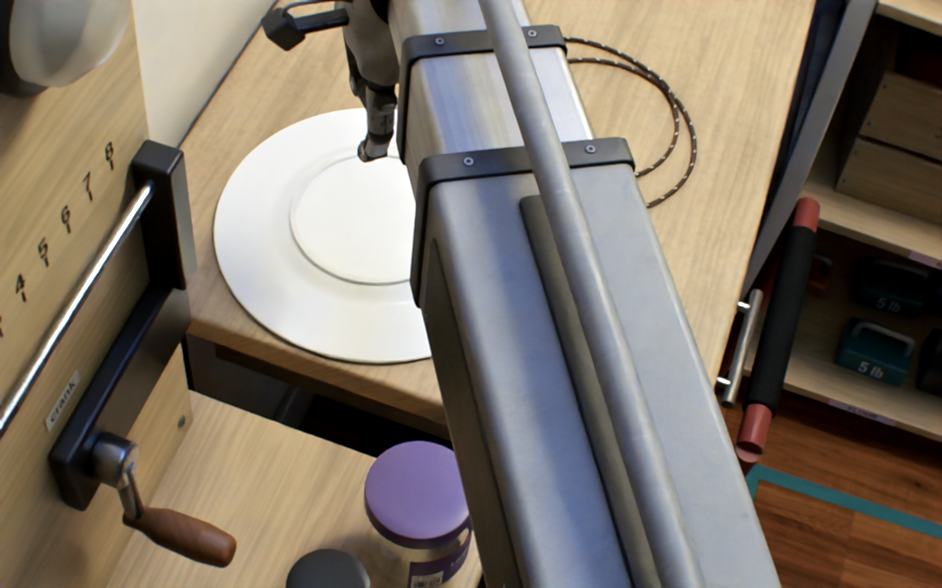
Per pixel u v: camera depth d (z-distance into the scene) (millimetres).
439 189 569
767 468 1994
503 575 510
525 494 487
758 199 1170
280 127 1173
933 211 1680
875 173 1664
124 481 814
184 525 860
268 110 1184
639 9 1305
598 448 497
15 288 672
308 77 1212
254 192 1117
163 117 1136
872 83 1611
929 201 1669
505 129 603
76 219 719
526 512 483
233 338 1052
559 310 533
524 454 496
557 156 546
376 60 866
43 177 663
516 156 580
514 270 546
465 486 568
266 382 1761
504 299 537
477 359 522
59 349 751
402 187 1121
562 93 619
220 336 1057
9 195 633
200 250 1087
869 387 1975
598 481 492
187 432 1044
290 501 1017
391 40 855
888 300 2036
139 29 1027
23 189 646
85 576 908
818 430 2042
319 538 1001
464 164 575
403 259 1077
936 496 1986
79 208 718
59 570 854
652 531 453
